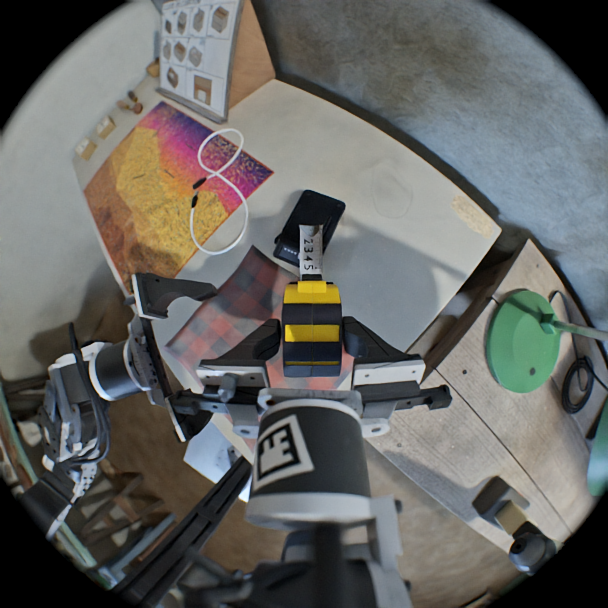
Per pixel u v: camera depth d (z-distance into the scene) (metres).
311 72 0.405
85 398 0.172
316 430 0.095
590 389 0.251
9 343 0.715
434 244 0.357
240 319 0.391
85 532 0.544
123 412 1.285
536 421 0.278
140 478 1.176
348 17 0.214
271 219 0.401
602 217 0.161
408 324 0.352
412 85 0.281
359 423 0.113
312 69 0.393
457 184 0.404
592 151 0.120
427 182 0.368
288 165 0.409
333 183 0.392
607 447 0.058
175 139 0.466
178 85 0.448
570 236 0.240
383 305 0.361
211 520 0.339
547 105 0.134
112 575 0.437
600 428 0.069
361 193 0.383
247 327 0.388
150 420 1.245
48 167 0.515
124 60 0.442
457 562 0.840
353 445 0.095
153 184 0.458
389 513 0.070
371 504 0.074
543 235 0.297
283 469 0.080
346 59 0.313
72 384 0.167
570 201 0.203
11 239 0.520
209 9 0.230
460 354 0.317
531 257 0.308
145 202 0.455
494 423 0.294
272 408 0.112
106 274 1.197
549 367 0.268
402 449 0.315
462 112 0.258
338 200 0.362
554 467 0.251
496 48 0.124
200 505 0.364
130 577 0.134
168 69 0.426
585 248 0.221
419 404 0.134
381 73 0.299
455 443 0.302
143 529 1.153
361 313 0.365
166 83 0.473
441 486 0.295
